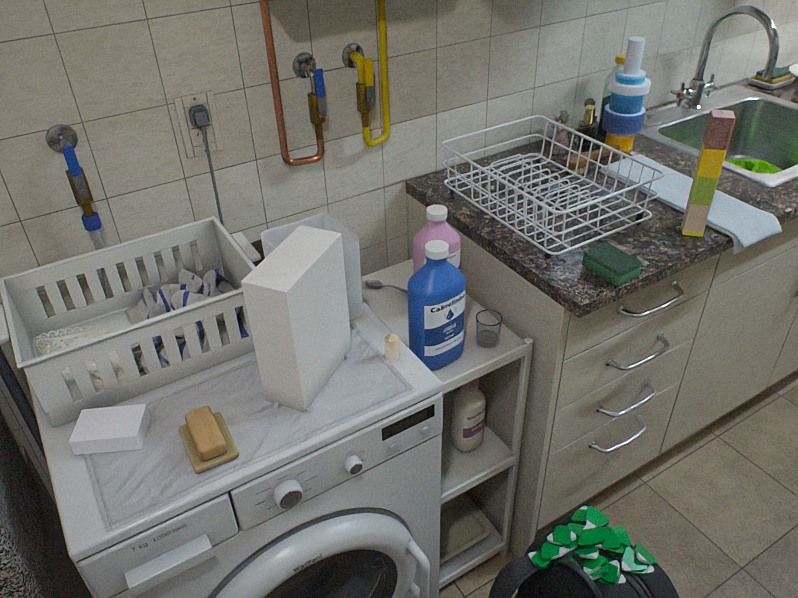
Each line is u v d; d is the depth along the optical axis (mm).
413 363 1164
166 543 959
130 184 1268
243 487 990
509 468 1585
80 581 1465
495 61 1585
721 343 1717
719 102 1986
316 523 1149
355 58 1355
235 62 1259
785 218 1467
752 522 1862
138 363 1173
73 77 1126
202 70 1234
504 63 1602
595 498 1938
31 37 1065
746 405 2221
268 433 1039
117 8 1110
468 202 1525
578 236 1353
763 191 1537
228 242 1252
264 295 951
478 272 1470
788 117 1958
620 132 1662
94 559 902
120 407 1048
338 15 1321
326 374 1117
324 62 1355
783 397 2247
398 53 1435
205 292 1280
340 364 1162
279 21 1264
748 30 2043
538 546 1364
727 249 1395
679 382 1700
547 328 1317
